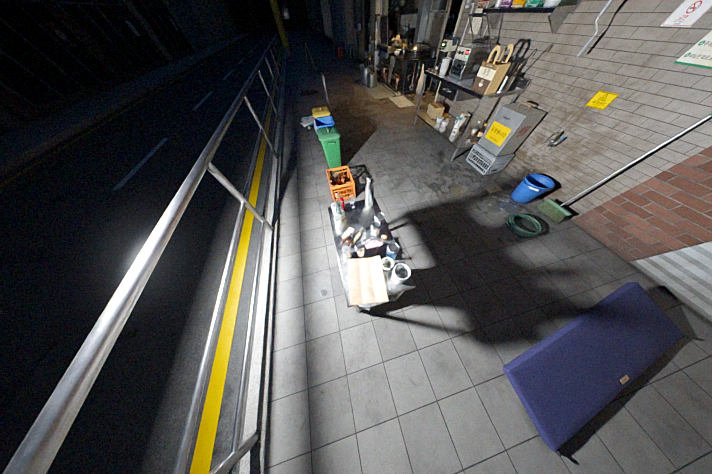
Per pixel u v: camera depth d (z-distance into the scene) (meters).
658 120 1.193
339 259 0.963
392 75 4.526
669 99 1.139
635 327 1.106
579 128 1.563
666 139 1.182
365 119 3.636
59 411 0.407
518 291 1.382
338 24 8.730
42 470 0.370
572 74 1.524
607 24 1.294
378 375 1.111
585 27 1.394
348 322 1.307
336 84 5.429
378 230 0.963
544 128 1.805
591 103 1.460
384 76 5.020
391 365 1.139
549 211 1.795
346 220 1.137
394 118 3.593
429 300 1.374
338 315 1.341
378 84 5.176
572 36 1.471
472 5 2.202
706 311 1.184
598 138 1.470
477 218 1.859
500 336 1.206
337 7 8.158
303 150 2.958
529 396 0.933
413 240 1.728
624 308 1.146
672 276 1.280
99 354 0.485
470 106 2.589
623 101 1.308
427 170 2.431
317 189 2.296
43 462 0.372
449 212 1.931
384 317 1.316
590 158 1.543
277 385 1.106
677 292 1.275
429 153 2.700
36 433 0.380
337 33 9.397
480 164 2.315
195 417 0.691
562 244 1.618
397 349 1.190
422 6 3.827
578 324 1.092
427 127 3.260
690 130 1.098
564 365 0.998
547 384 0.958
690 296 1.230
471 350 1.166
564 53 1.539
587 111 1.493
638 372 1.018
